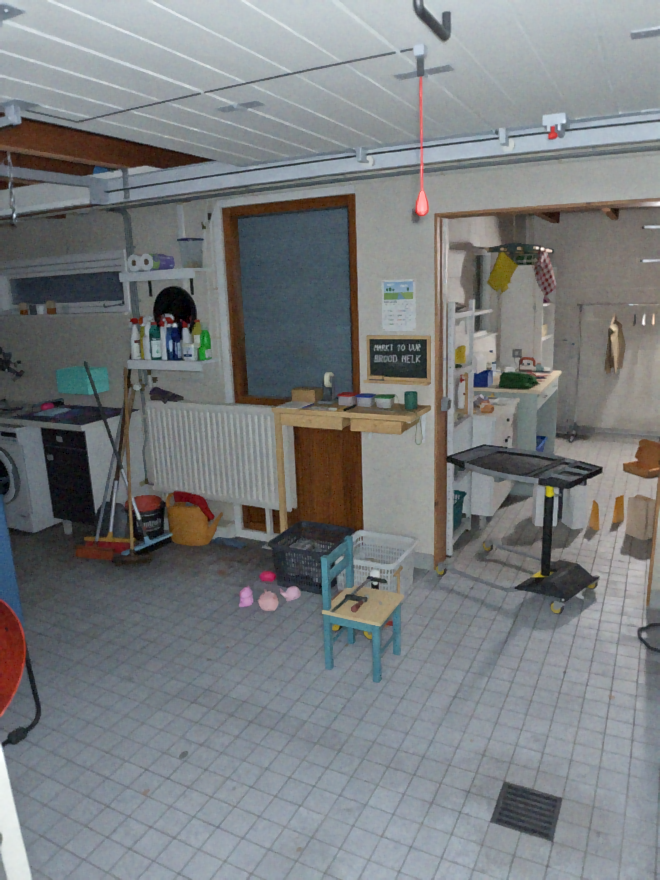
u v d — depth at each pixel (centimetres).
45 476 491.7
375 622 284.2
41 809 222.8
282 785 232.5
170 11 111.4
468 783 229.7
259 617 355.0
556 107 185.9
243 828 213.5
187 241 435.7
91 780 236.8
